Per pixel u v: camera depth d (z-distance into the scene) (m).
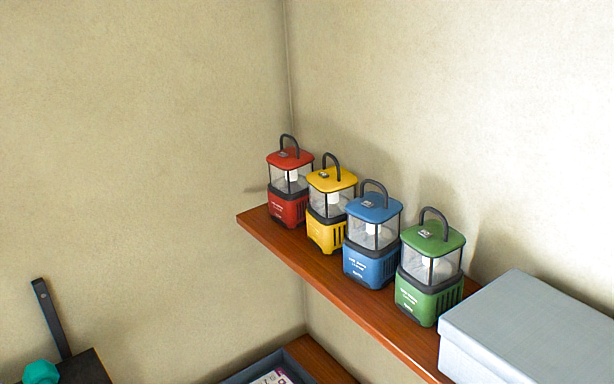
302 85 1.192
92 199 1.065
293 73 1.205
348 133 1.114
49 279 1.078
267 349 1.550
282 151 1.086
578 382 0.634
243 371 1.438
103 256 1.128
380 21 0.928
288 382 1.454
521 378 0.650
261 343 1.525
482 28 0.768
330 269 1.003
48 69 0.927
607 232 0.718
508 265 0.880
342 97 1.089
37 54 0.908
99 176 1.055
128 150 1.069
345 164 1.161
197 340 1.377
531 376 0.645
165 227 1.189
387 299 0.924
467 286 0.942
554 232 0.786
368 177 1.109
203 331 1.377
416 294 0.845
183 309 1.311
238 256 1.347
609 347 0.677
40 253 1.047
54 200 1.022
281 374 1.482
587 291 0.774
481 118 0.823
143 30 0.995
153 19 0.998
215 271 1.323
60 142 0.987
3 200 0.968
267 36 1.151
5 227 0.989
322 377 1.472
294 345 1.579
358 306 0.913
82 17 0.927
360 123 1.070
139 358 1.290
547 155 0.752
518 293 0.771
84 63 0.958
